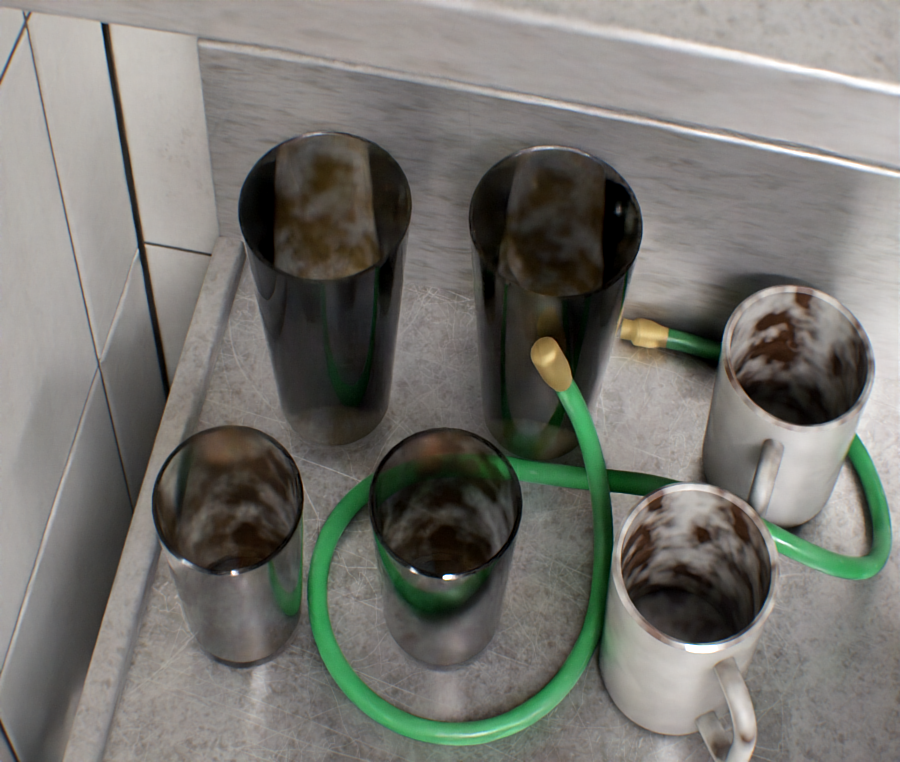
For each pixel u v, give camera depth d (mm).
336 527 883
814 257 888
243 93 883
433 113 867
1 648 879
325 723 838
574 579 882
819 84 453
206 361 931
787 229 877
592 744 836
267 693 845
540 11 458
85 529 1005
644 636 772
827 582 884
